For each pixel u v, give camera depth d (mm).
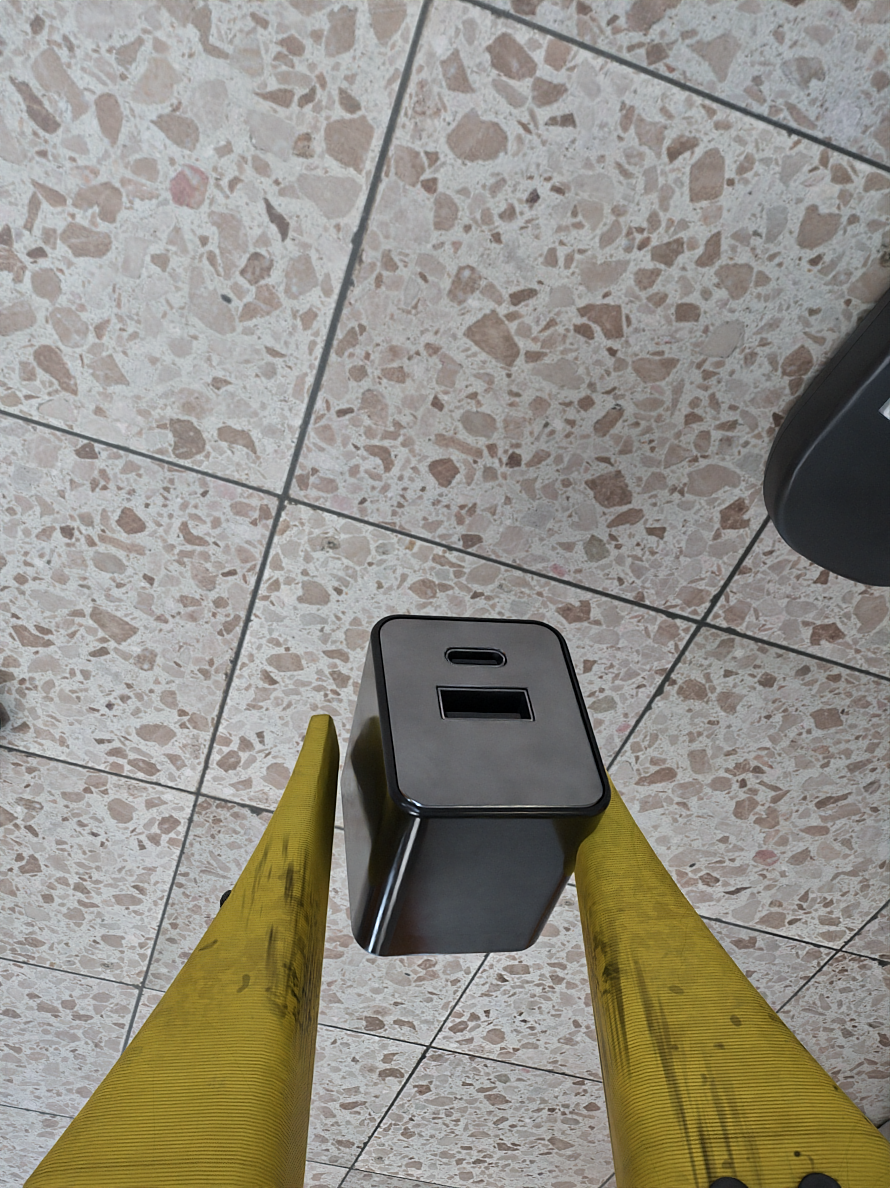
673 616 245
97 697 266
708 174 183
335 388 211
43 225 192
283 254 194
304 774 148
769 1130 99
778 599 241
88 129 182
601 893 126
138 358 208
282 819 141
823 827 290
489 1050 368
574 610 245
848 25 169
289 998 118
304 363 208
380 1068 378
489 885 139
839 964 330
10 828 299
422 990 346
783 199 186
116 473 225
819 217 188
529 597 243
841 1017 349
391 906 139
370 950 149
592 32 170
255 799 289
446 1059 373
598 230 190
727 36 170
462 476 223
